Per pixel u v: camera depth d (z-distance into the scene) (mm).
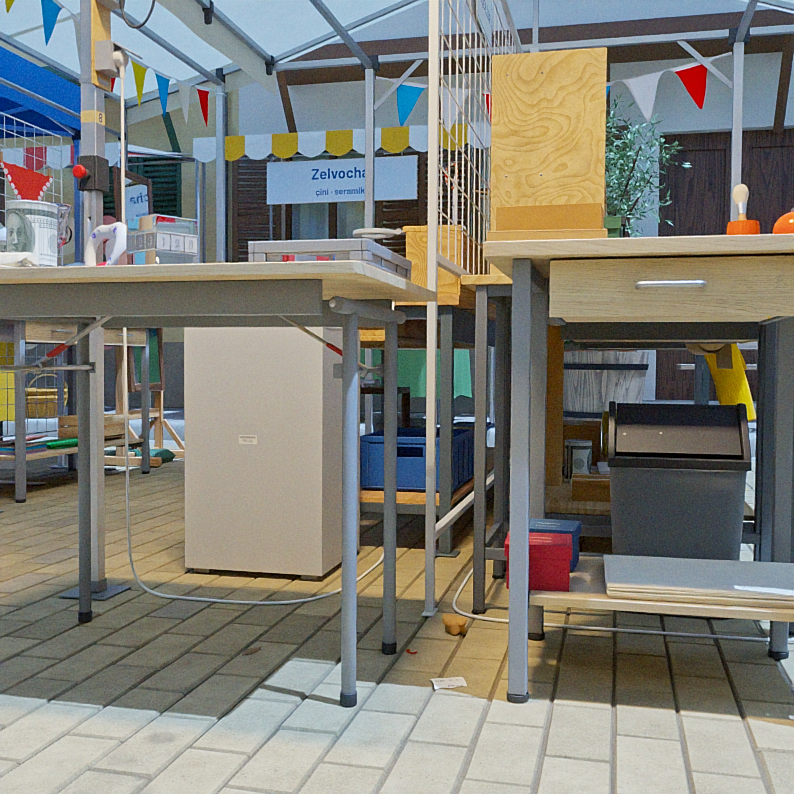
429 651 1769
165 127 8311
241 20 4185
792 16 6726
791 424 1714
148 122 8593
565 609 2076
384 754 1301
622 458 2011
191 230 1450
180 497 3750
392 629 1742
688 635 1869
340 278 1372
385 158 6313
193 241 1454
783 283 1383
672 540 2003
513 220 1639
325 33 4578
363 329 2711
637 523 2018
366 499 2705
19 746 1321
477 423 2023
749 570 1607
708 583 1509
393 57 4483
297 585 2284
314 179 6438
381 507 2693
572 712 1462
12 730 1378
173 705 1495
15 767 1263
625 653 1766
